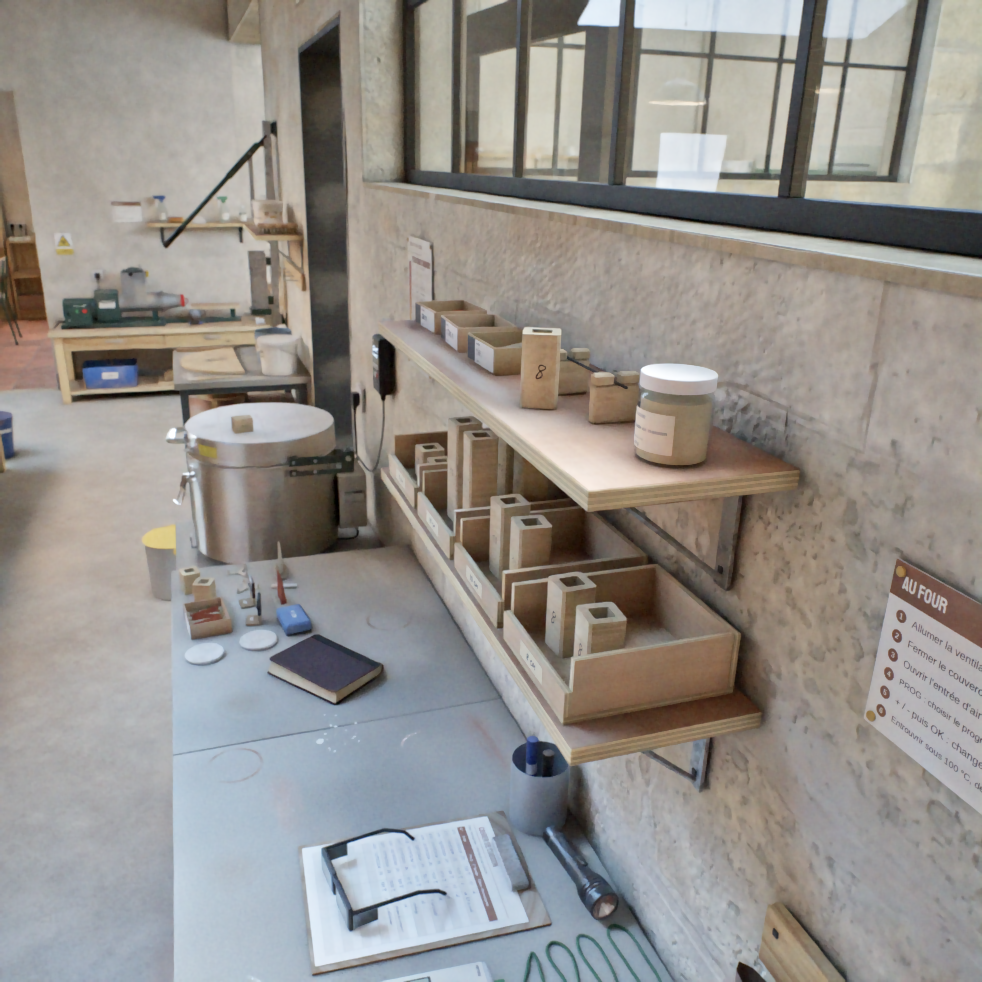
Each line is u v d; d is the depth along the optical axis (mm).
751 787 914
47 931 2188
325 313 3759
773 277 808
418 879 1255
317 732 1578
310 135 3501
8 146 9618
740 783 936
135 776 2738
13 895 2291
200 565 2548
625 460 797
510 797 1368
